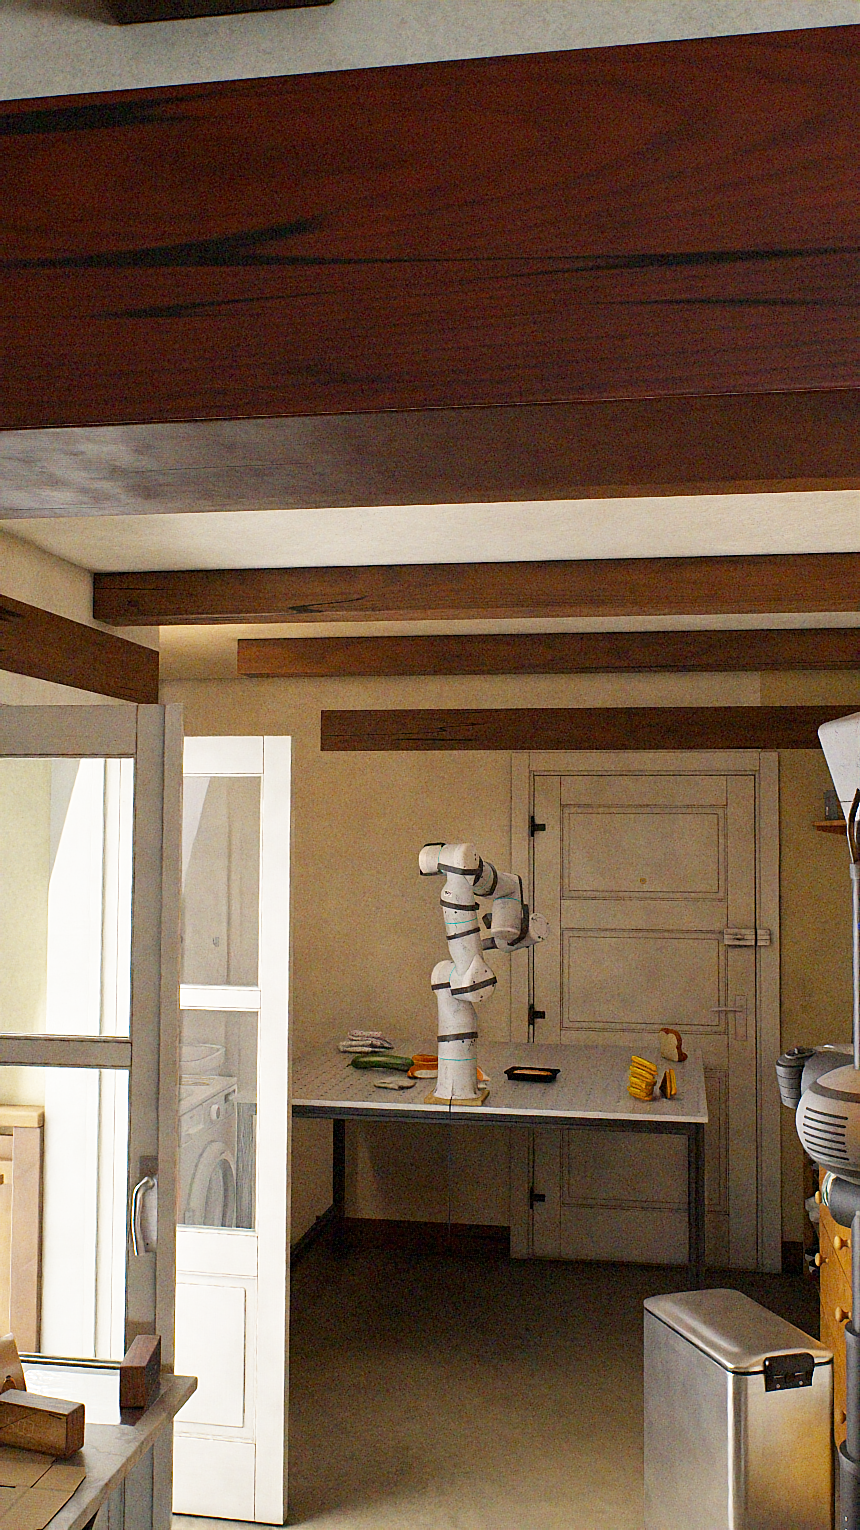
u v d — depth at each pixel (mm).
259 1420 3401
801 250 789
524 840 5595
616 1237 5469
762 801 5444
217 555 3224
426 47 834
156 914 2602
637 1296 5080
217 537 3025
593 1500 3528
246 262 846
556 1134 5527
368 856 5712
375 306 830
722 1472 2884
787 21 799
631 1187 5474
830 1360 2918
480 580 3282
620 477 977
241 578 3382
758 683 5480
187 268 852
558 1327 4758
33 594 3118
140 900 2609
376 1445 3837
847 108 789
